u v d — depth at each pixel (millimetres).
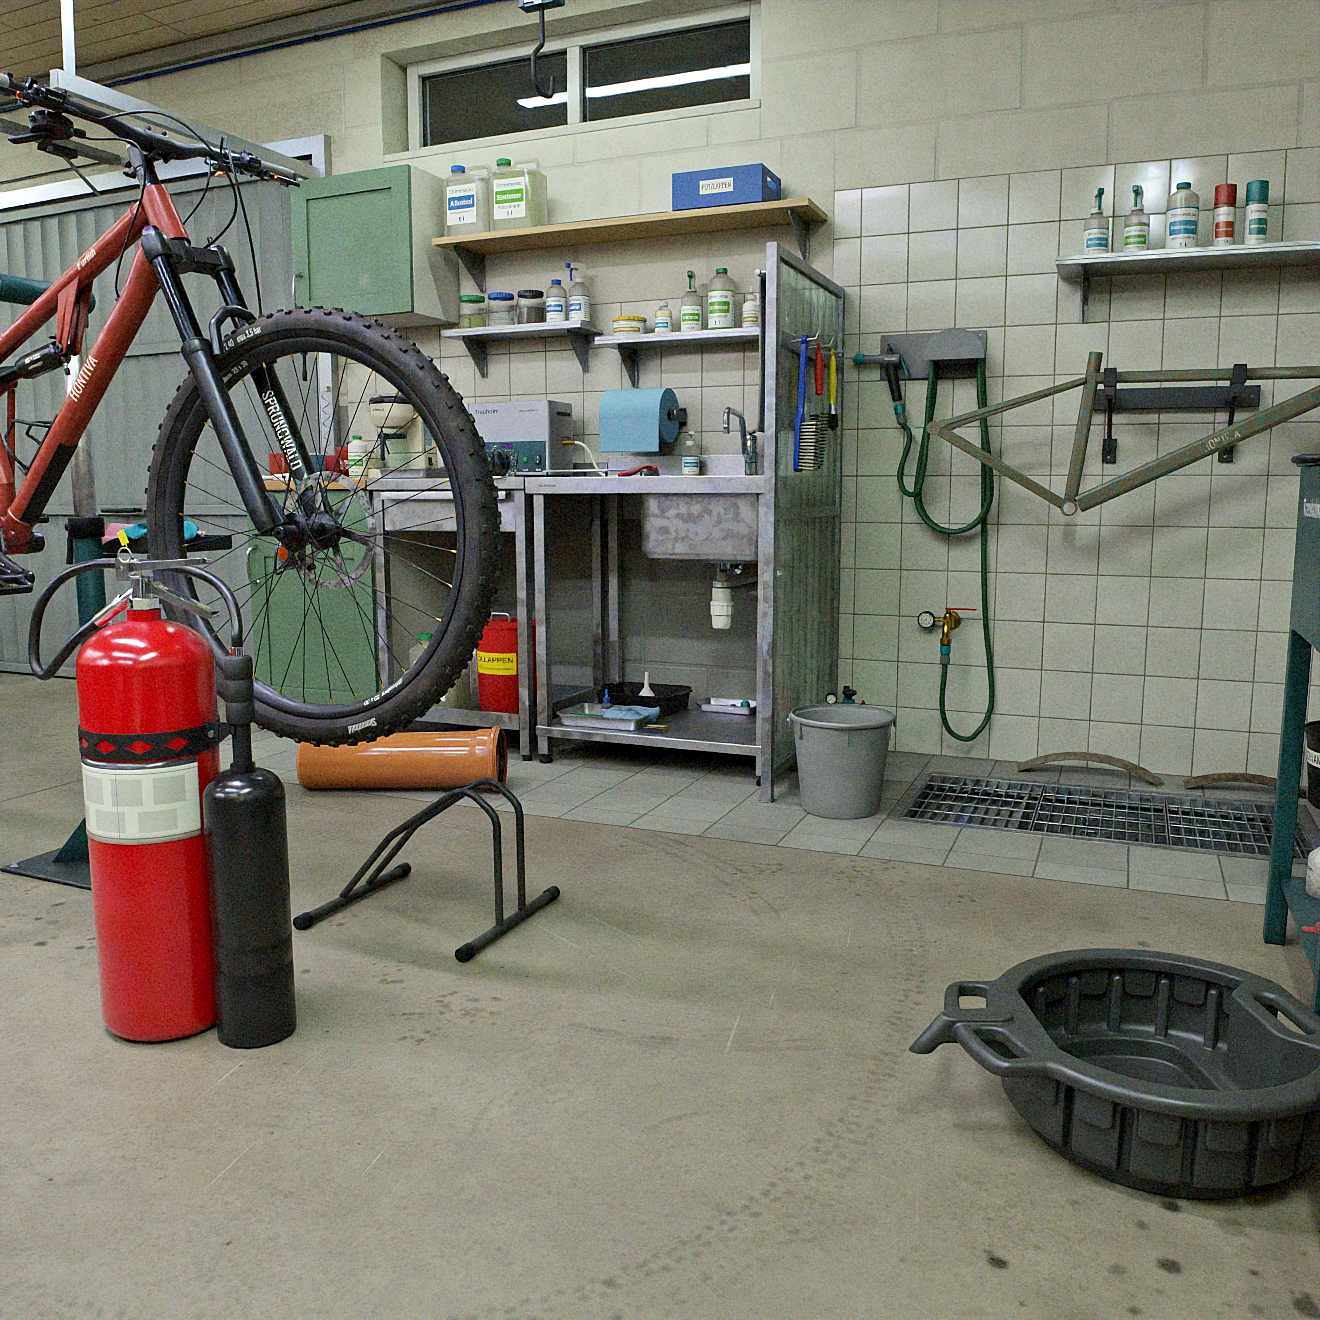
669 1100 1558
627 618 3996
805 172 3534
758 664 3196
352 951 2070
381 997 1879
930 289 3433
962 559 3506
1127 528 3303
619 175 3781
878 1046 1710
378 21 4069
